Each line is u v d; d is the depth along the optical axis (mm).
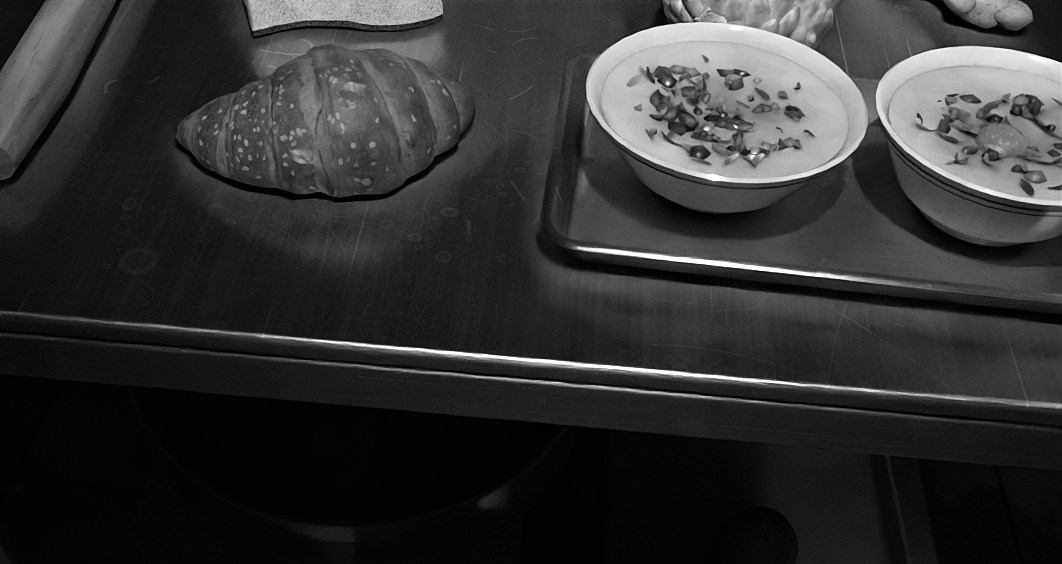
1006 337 515
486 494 835
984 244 551
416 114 550
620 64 570
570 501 1202
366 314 505
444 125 564
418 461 927
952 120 550
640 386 495
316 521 810
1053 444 500
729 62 580
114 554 1361
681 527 1106
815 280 521
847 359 500
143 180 562
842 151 522
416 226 548
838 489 1147
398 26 663
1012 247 558
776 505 1130
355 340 494
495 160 587
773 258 543
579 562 1150
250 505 818
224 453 914
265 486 894
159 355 504
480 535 873
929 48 683
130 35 650
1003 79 575
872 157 603
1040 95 569
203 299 506
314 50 558
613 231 552
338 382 507
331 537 826
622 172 584
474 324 504
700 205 533
